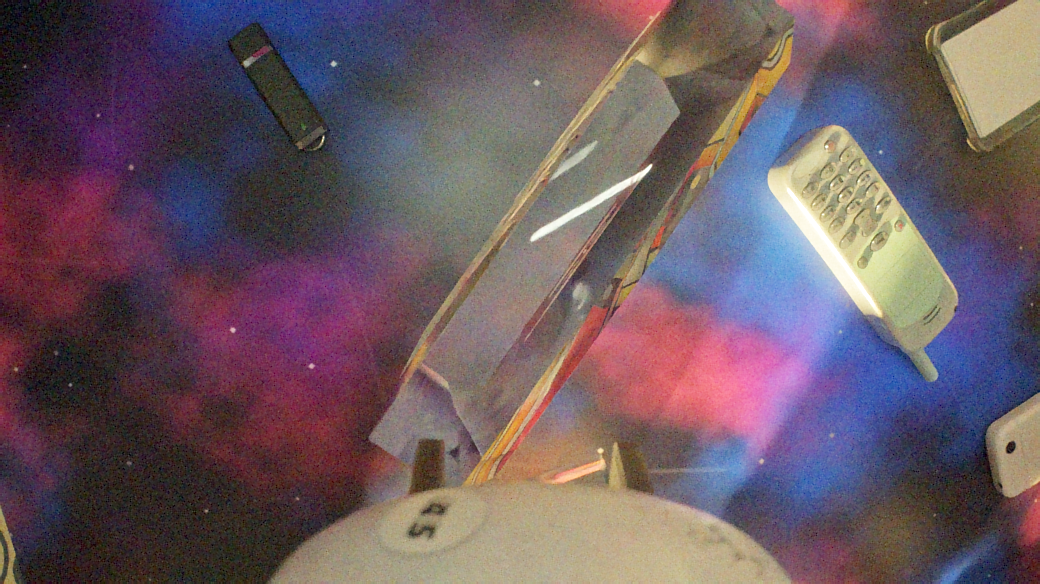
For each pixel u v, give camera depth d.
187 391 0.341
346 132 0.328
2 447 0.339
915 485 0.371
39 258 0.327
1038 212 0.353
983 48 0.337
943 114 0.343
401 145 0.331
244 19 0.318
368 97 0.327
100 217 0.327
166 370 0.339
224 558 0.354
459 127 0.331
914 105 0.341
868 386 0.360
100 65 0.316
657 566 0.065
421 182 0.334
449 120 0.330
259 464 0.348
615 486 0.106
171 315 0.335
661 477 0.360
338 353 0.342
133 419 0.341
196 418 0.343
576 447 0.355
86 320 0.333
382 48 0.324
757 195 0.343
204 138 0.325
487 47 0.327
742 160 0.340
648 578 0.063
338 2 0.320
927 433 0.367
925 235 0.351
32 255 0.327
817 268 0.350
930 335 0.334
